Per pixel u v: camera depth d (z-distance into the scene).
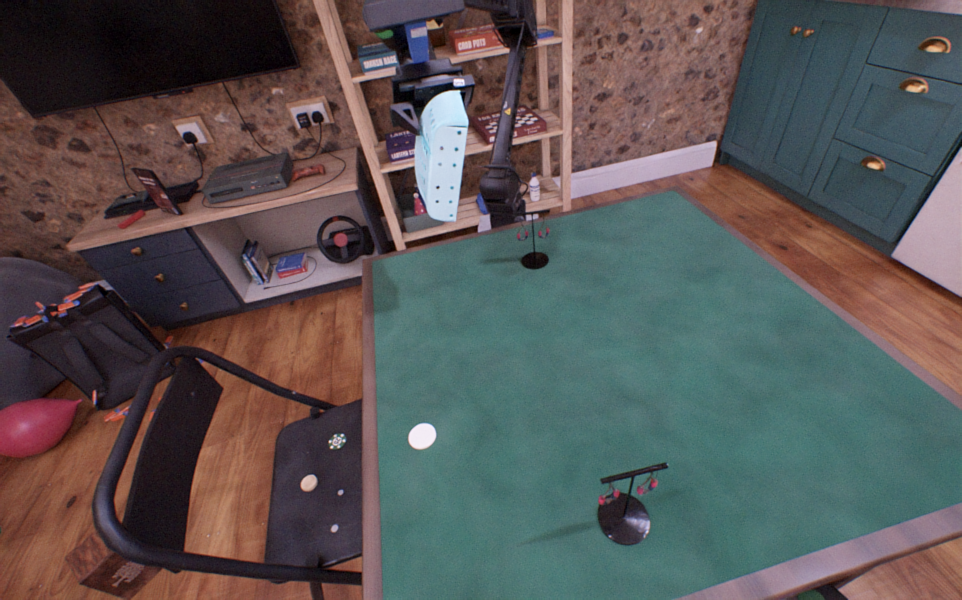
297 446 0.937
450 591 0.448
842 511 0.458
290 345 1.859
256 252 2.010
